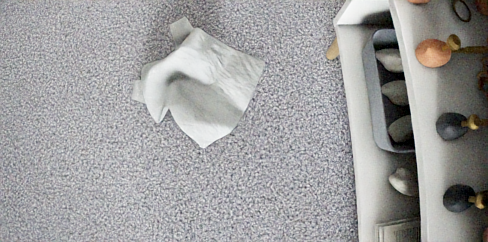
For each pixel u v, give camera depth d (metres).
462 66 0.374
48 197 0.720
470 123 0.310
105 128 0.751
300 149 0.747
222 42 0.789
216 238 0.712
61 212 0.715
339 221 0.720
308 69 0.779
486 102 0.366
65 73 0.774
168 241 0.709
